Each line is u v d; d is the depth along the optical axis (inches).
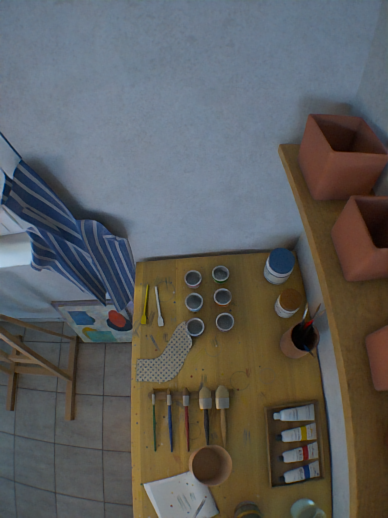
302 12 11.64
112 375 61.14
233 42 14.03
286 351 29.17
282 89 17.14
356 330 12.84
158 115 19.22
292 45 13.90
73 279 41.87
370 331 12.70
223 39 13.85
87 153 21.98
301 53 14.36
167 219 31.60
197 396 29.14
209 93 17.64
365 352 12.22
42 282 46.07
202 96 17.87
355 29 11.96
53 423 55.76
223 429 27.02
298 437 25.30
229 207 30.02
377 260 11.72
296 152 19.57
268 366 30.55
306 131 16.15
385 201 12.73
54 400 58.59
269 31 13.15
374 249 11.12
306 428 25.97
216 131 20.85
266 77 16.33
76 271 37.78
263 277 36.09
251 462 25.41
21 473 49.03
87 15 11.55
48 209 25.99
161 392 29.67
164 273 37.62
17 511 43.47
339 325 13.09
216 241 36.38
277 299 32.40
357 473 9.38
